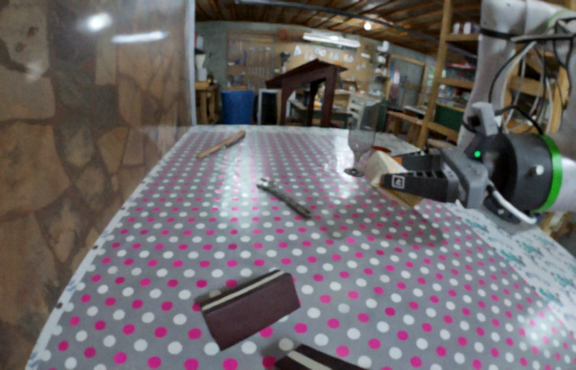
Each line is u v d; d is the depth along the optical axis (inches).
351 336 10.39
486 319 10.34
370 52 181.90
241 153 33.42
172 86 32.41
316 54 178.86
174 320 10.39
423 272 14.45
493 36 13.95
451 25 91.25
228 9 127.38
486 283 13.02
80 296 10.19
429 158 11.25
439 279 13.78
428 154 11.20
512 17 11.30
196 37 135.37
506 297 11.56
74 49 10.30
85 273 11.75
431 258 15.75
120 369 7.41
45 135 9.19
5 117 6.08
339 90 184.83
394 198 11.36
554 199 6.16
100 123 14.98
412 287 13.27
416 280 13.81
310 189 24.75
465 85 49.09
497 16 12.42
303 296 12.68
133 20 17.16
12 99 6.33
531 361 6.85
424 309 11.67
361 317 11.43
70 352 7.18
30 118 7.83
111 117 16.55
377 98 179.01
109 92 15.72
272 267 14.59
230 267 14.27
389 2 87.43
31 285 7.55
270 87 59.62
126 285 11.74
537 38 6.75
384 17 111.59
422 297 12.49
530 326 8.96
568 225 66.68
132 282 12.03
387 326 10.83
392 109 164.42
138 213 18.35
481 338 9.26
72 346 7.49
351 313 11.68
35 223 8.51
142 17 18.82
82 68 11.63
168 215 18.59
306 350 8.07
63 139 10.85
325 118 62.66
